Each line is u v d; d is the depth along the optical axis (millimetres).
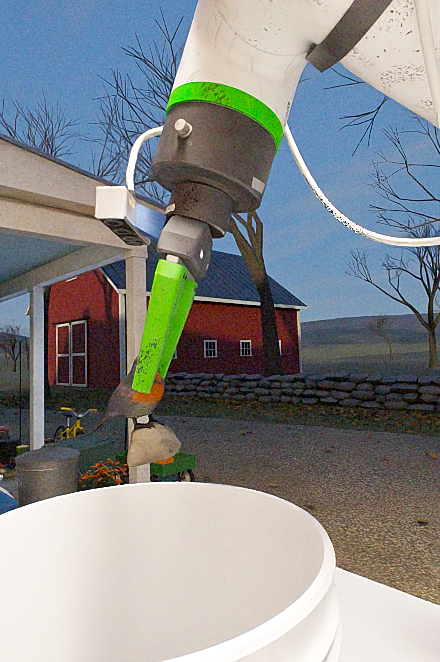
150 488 484
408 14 243
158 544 478
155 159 356
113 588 464
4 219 2989
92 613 452
